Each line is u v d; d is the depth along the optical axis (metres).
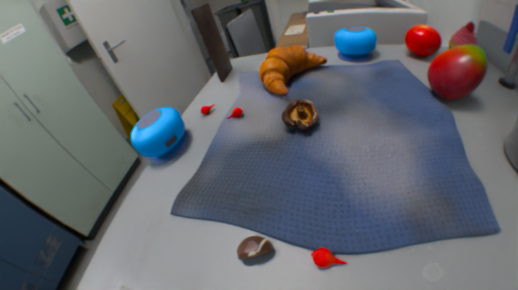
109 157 1.428
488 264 0.083
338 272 0.127
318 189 0.181
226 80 0.413
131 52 1.343
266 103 0.305
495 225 0.095
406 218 0.134
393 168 0.171
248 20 1.178
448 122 0.180
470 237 0.103
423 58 0.297
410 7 0.399
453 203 0.126
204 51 3.506
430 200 0.136
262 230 0.167
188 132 0.310
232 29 1.019
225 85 0.396
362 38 0.300
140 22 1.370
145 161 1.803
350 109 0.247
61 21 1.125
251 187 0.203
